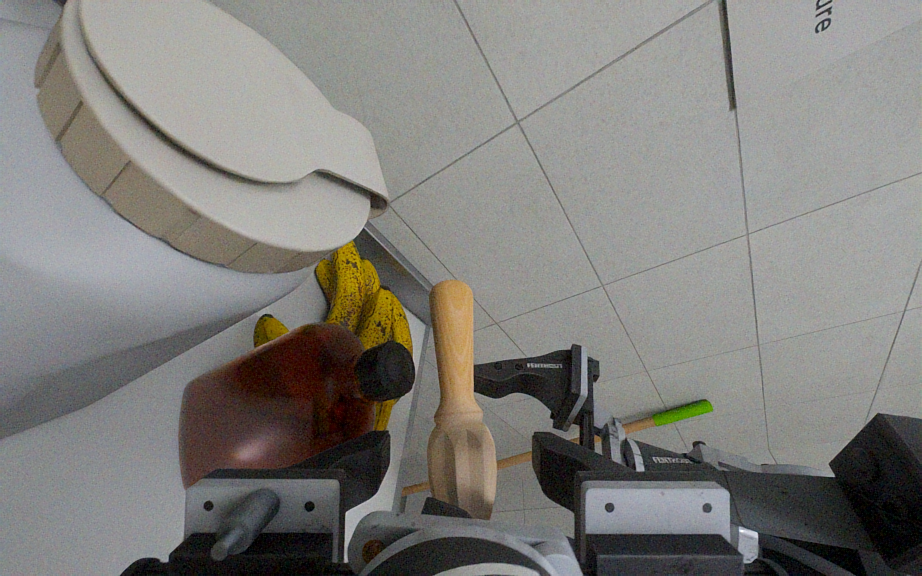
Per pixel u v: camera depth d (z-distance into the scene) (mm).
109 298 81
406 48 328
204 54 86
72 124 71
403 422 466
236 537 81
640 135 373
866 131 358
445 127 379
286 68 122
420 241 497
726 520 97
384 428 242
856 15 290
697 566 89
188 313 99
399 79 347
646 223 453
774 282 515
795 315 564
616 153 389
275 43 331
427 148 397
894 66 317
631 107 354
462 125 376
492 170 412
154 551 227
